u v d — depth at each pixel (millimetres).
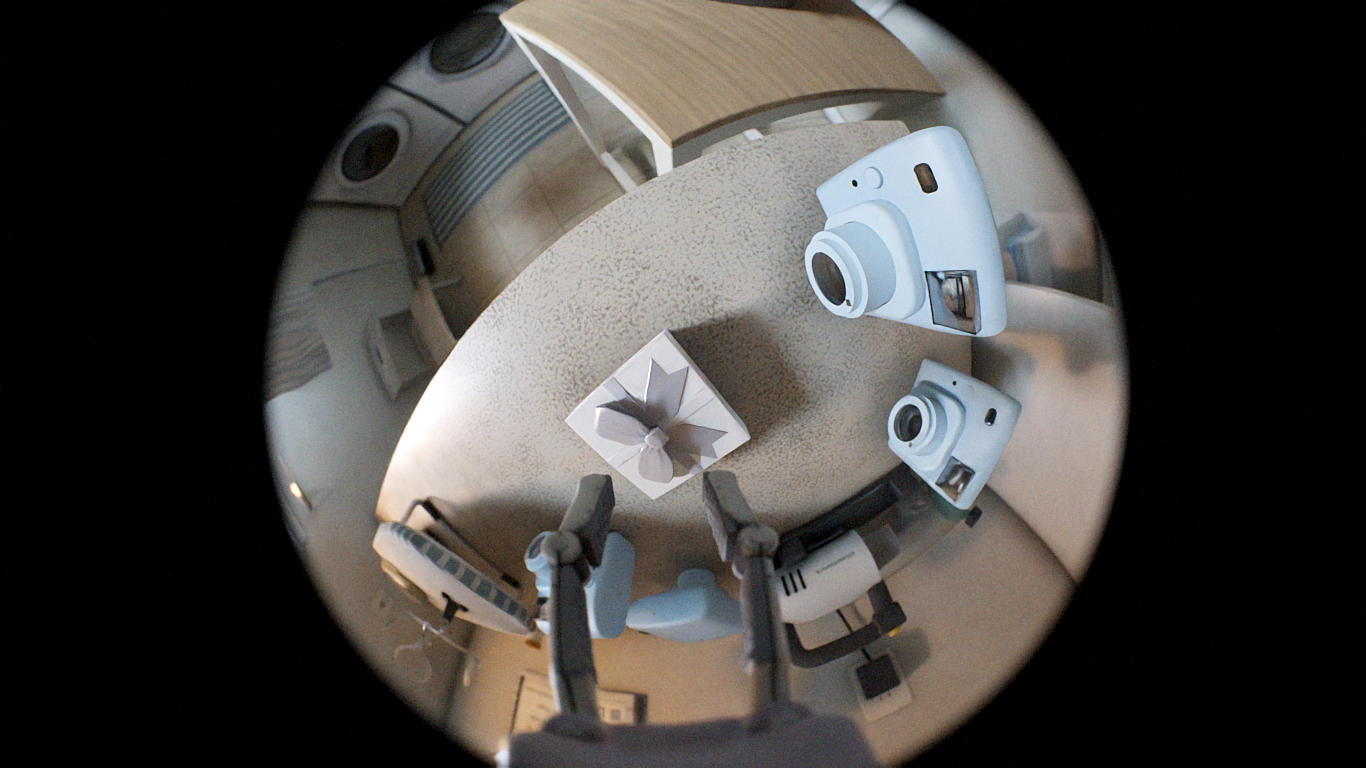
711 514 85
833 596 183
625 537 249
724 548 67
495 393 181
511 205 783
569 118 643
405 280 728
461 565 148
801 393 198
